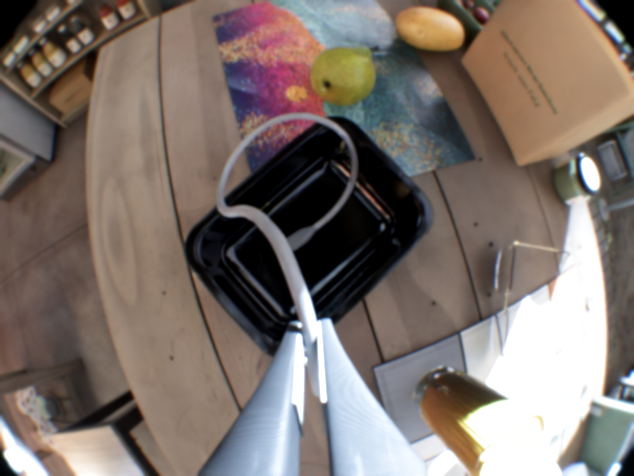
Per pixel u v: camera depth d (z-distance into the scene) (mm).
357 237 275
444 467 250
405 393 260
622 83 83
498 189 290
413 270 276
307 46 299
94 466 362
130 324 258
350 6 312
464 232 282
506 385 263
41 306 1082
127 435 416
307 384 260
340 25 305
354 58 226
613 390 1123
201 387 255
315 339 98
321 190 277
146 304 261
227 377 264
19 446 320
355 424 53
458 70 307
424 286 274
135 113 283
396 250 216
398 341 268
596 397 257
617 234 1285
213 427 250
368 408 58
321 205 276
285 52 296
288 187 266
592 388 267
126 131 280
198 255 213
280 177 240
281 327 244
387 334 268
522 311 273
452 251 279
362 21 308
